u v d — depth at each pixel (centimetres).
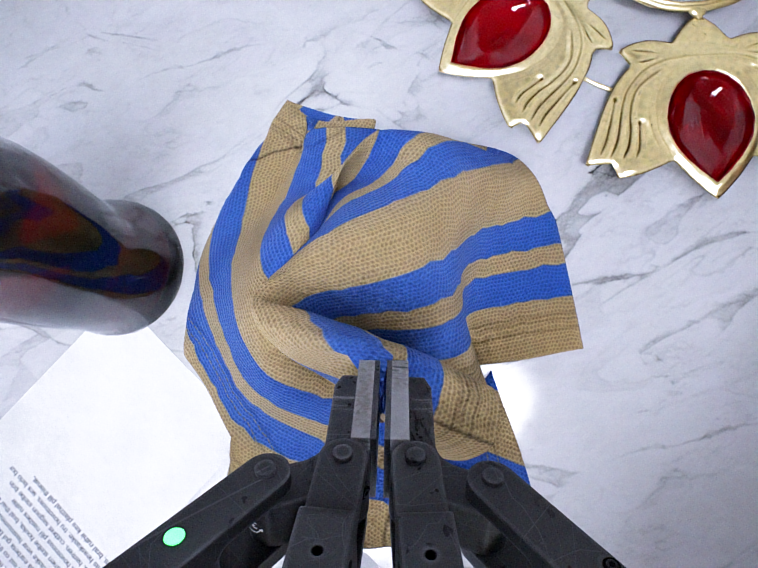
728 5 28.6
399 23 31.4
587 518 27.4
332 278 22.2
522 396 28.4
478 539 13.6
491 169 26.3
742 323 27.9
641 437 27.7
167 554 11.6
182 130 31.7
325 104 31.2
